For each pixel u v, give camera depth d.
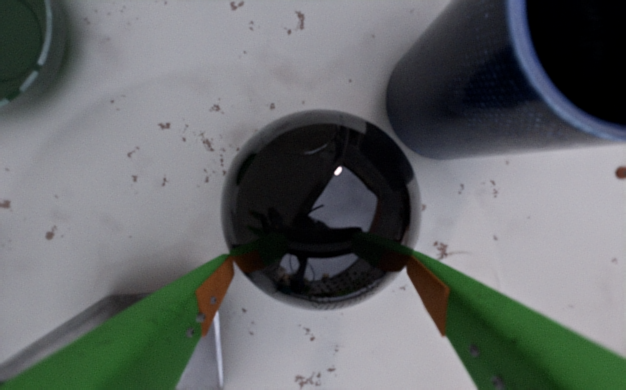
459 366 0.185
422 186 0.176
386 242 0.084
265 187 0.084
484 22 0.079
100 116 0.169
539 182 0.178
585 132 0.074
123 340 0.058
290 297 0.092
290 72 0.170
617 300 0.184
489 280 0.181
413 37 0.170
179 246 0.176
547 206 0.179
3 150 0.169
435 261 0.099
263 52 0.168
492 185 0.177
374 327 0.182
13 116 0.168
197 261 0.177
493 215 0.179
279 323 0.181
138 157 0.171
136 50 0.167
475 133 0.107
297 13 0.167
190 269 0.177
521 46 0.071
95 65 0.167
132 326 0.063
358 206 0.079
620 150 0.177
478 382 0.065
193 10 0.166
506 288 0.183
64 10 0.164
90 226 0.174
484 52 0.081
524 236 0.180
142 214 0.174
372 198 0.081
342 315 0.181
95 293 0.177
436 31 0.109
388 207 0.083
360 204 0.080
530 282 0.182
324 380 0.184
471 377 0.069
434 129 0.129
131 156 0.171
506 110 0.085
